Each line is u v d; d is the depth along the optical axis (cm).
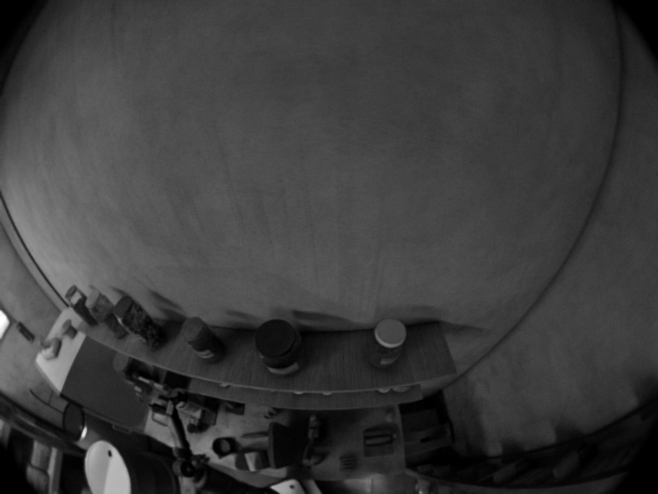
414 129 29.6
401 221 40.6
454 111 26.9
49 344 47.8
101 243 44.0
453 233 42.2
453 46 19.9
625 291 18.7
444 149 31.2
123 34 13.6
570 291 45.6
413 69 23.5
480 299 58.5
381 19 18.8
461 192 36.1
